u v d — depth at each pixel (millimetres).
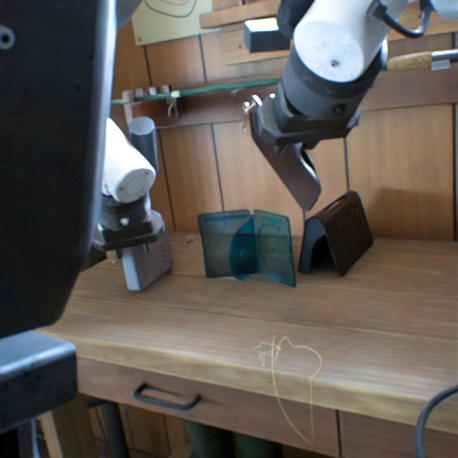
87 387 883
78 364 875
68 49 187
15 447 280
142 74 1229
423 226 1020
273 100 593
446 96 908
